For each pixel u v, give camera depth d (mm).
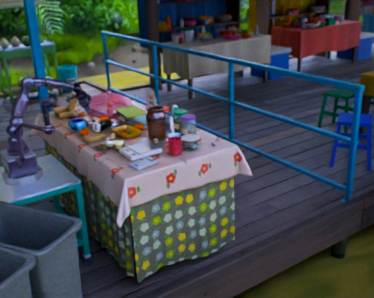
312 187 4005
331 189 3952
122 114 3309
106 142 2943
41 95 4436
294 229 3295
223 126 5598
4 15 10541
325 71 8163
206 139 3007
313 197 3832
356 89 3391
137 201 2554
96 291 2818
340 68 8345
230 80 4614
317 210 3632
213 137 3035
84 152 2933
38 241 2060
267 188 4019
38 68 4347
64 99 7065
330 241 3555
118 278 2931
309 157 4620
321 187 3998
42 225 2012
